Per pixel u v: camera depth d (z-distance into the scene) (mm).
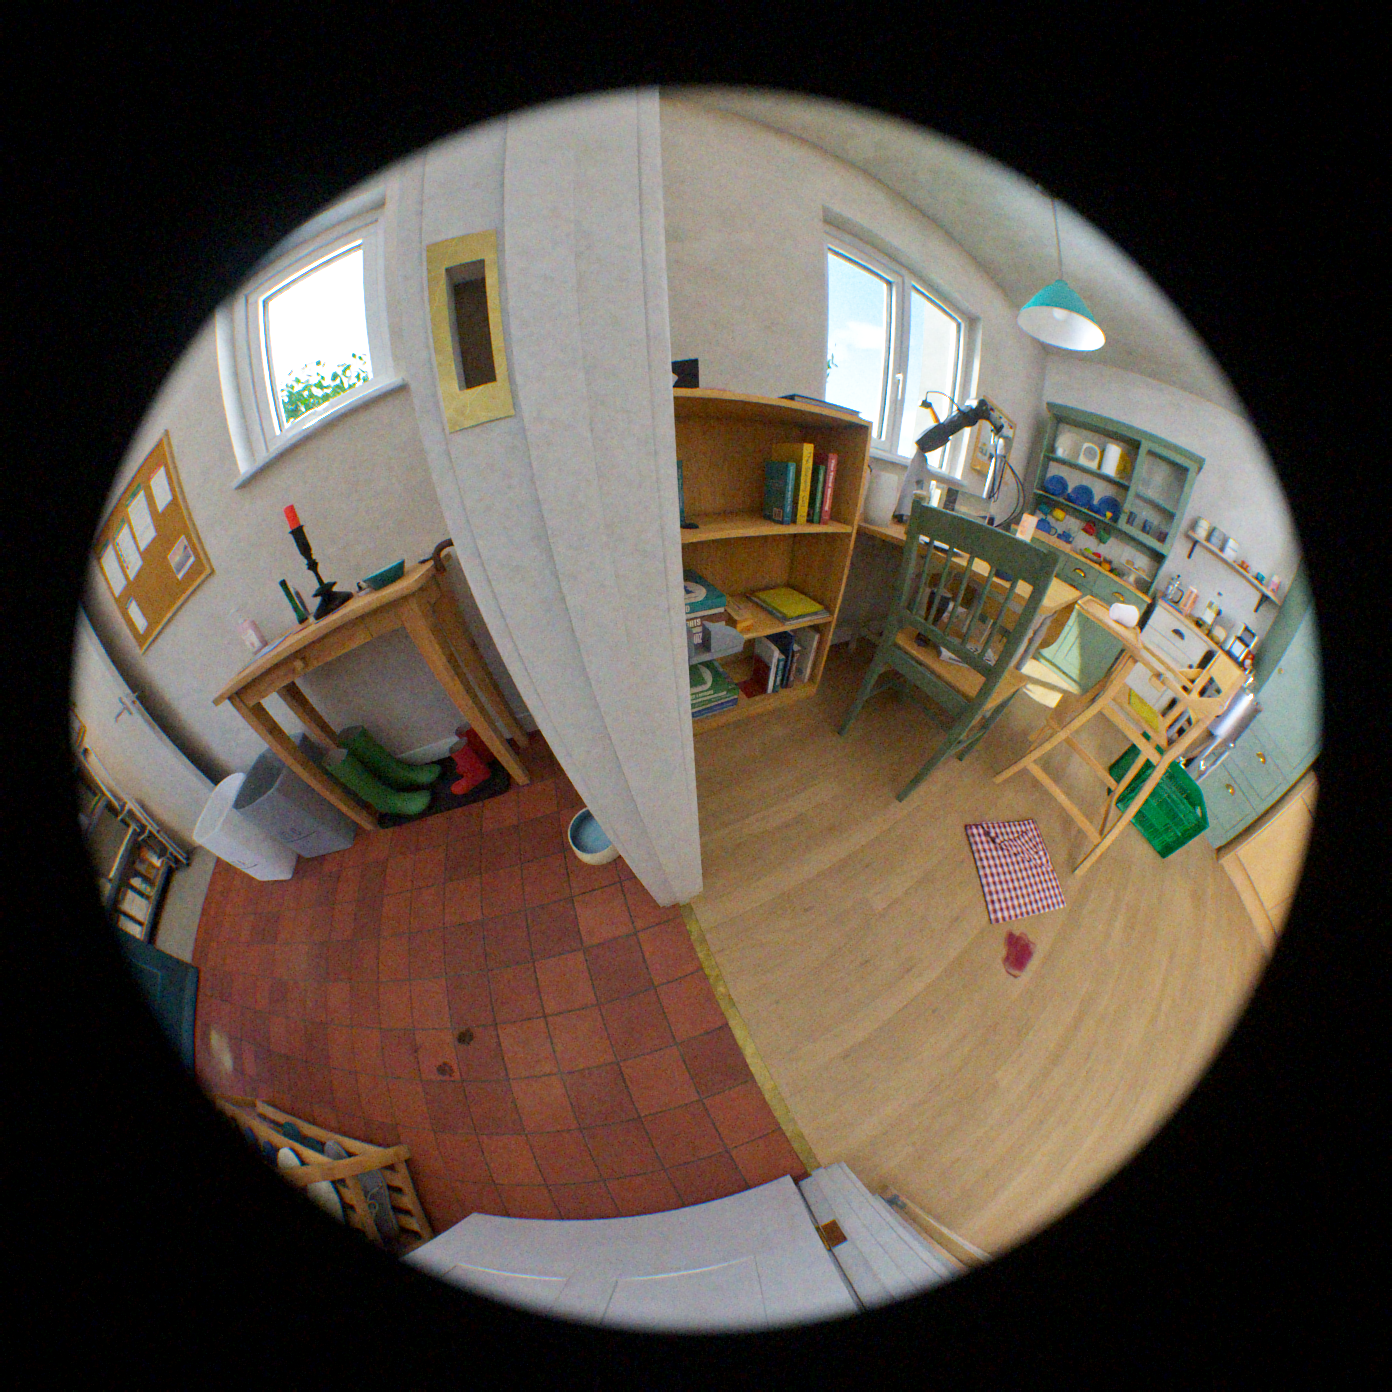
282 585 400
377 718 875
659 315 81
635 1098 380
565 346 73
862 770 1037
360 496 461
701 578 940
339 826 734
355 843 783
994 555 445
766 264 374
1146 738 629
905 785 974
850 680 1418
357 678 752
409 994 466
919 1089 311
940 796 923
